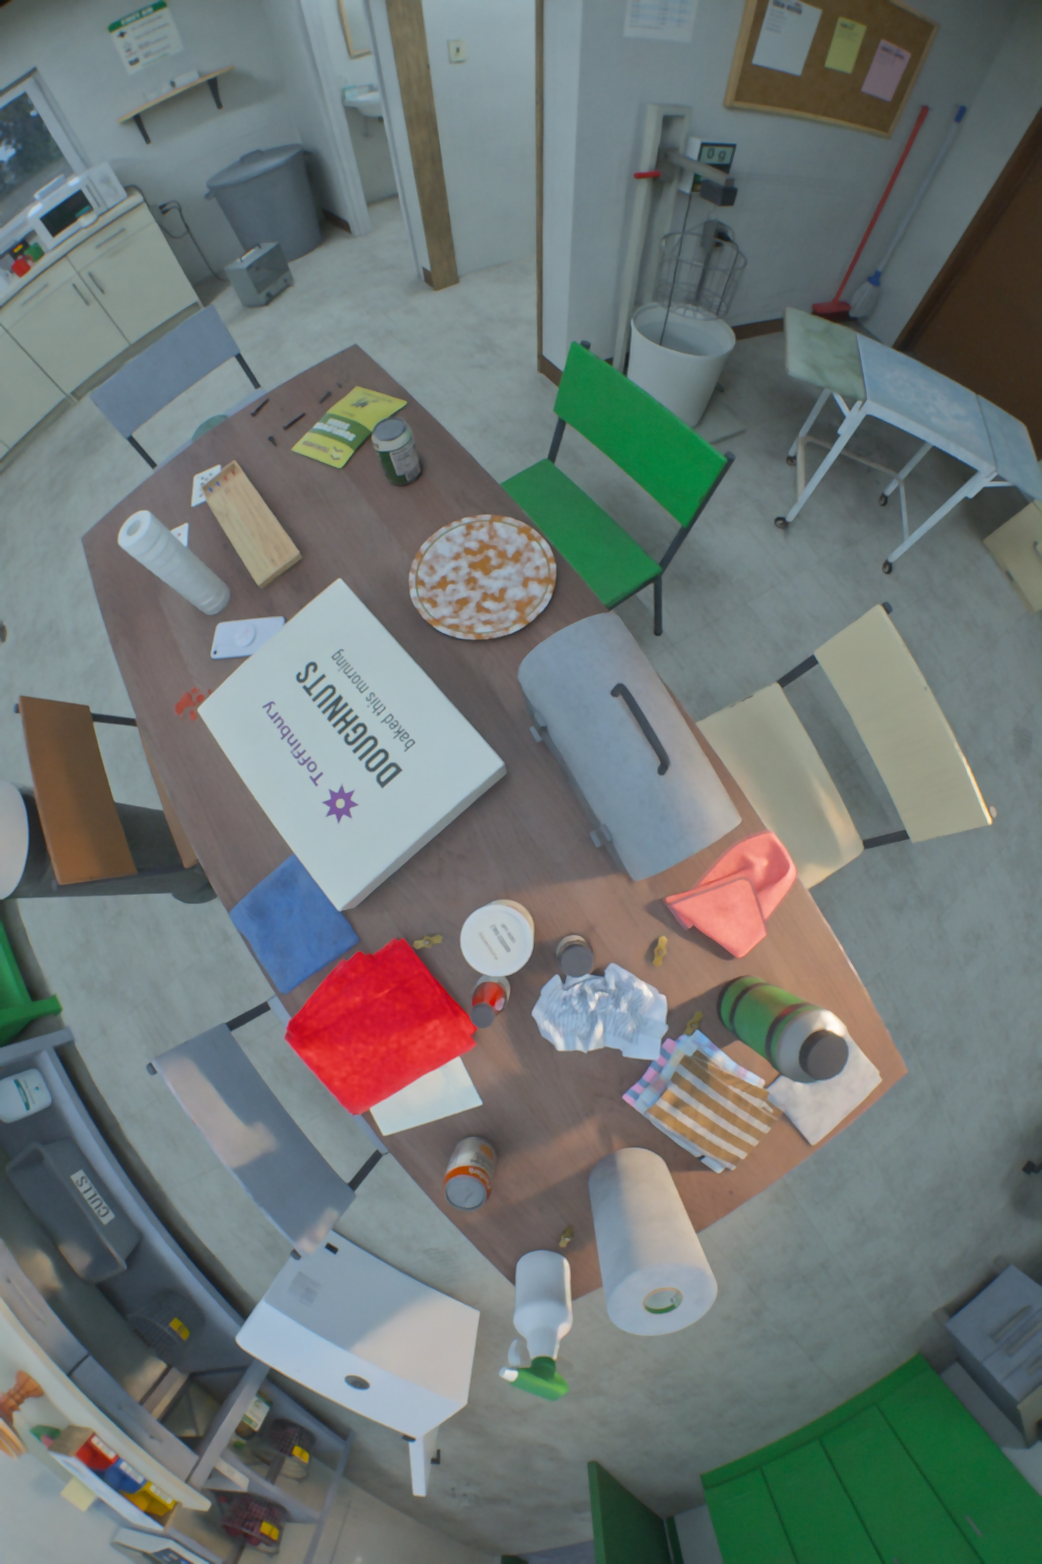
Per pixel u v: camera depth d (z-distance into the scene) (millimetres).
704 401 1451
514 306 1693
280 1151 772
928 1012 1457
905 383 949
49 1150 1098
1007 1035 1446
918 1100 1431
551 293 1232
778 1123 726
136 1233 1191
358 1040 704
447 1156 721
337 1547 797
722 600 1564
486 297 1700
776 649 1552
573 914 753
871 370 949
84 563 1587
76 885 752
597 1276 702
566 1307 579
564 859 759
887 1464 829
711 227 1002
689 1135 701
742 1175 718
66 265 919
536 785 768
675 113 526
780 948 749
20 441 1616
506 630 768
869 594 1575
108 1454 430
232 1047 839
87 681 1541
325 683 702
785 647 1553
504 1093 731
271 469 817
